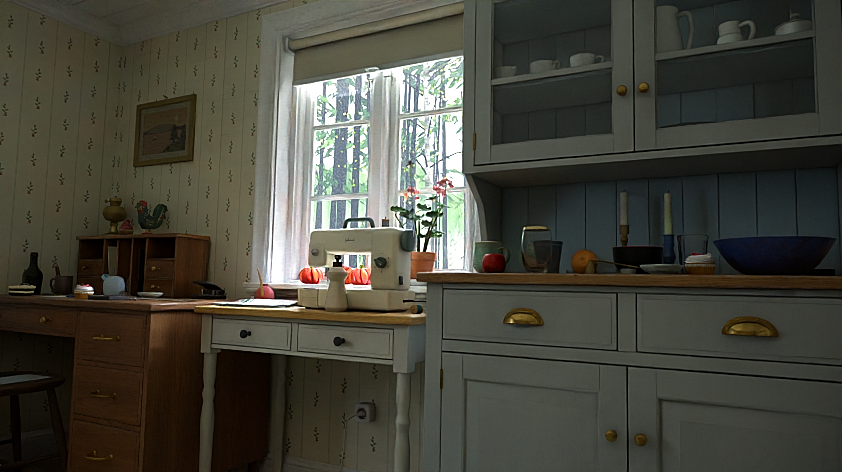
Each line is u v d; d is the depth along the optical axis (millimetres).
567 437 1368
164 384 1933
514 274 1436
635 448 1296
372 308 1792
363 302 1808
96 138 2921
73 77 2824
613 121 1532
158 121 2858
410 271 2030
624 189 1774
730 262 1368
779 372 1181
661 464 1274
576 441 1358
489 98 1701
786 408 1170
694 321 1259
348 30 2384
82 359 2047
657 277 1281
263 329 1874
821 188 1538
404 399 1621
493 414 1457
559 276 1382
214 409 2117
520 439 1420
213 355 1993
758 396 1194
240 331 1920
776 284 1175
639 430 1295
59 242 2749
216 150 2662
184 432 1999
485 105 1705
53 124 2735
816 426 1148
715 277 1227
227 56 2678
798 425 1162
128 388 1911
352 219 1954
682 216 1692
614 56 1541
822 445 1139
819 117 1314
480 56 1725
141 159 2895
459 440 1493
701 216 1668
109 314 1990
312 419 2288
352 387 2213
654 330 1295
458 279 1505
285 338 1829
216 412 2125
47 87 2714
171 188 2785
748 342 1209
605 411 1332
